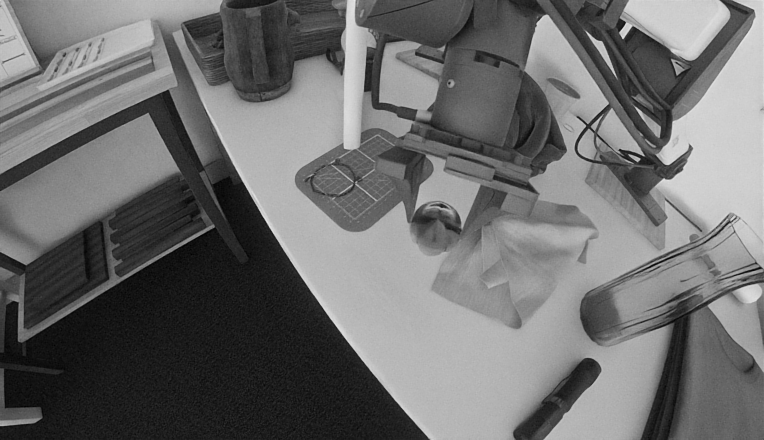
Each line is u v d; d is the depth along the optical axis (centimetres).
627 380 23.3
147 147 91.3
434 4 11.4
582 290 30.4
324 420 78.3
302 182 34.5
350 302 26.7
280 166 36.1
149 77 38.1
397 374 23.1
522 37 13.4
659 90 19.0
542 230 33.3
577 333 26.8
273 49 37.8
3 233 58.4
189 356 82.2
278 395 80.9
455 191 37.4
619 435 19.4
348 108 33.2
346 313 26.0
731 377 19.6
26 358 50.6
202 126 104.9
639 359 24.9
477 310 27.5
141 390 70.2
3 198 53.7
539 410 20.6
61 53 45.0
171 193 97.0
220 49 56.8
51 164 63.0
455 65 15.4
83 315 78.9
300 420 77.1
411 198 22.3
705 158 38.6
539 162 37.7
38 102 30.1
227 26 33.0
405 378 22.9
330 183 35.0
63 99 30.0
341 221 31.8
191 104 94.1
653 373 23.7
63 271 67.6
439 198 36.2
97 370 69.0
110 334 78.3
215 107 42.9
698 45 13.4
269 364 86.8
